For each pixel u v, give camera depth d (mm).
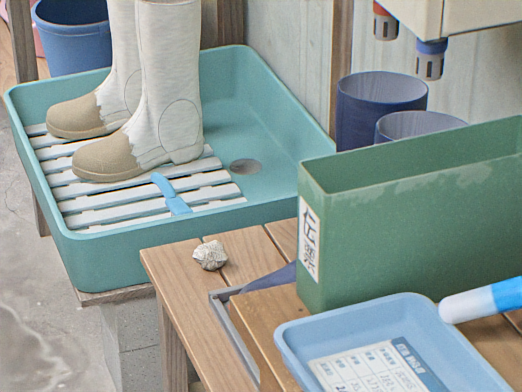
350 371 1214
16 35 2625
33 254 2883
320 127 2373
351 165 1254
